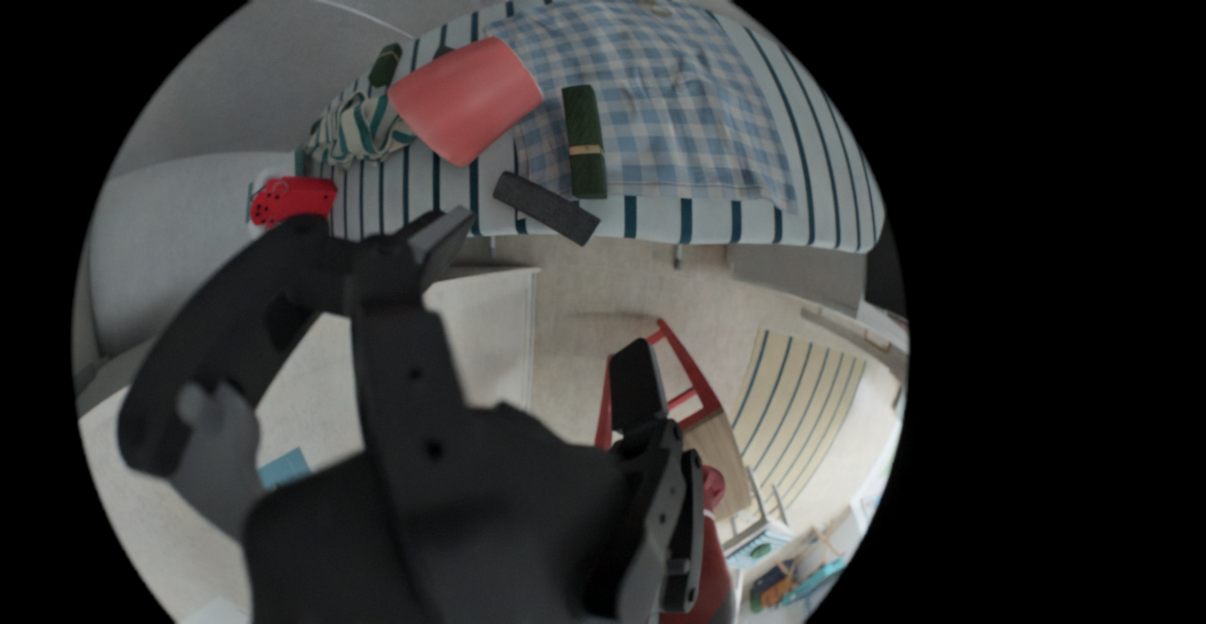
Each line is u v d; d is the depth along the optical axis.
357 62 0.219
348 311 0.051
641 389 0.079
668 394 0.951
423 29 0.171
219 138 0.206
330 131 0.192
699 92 0.076
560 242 0.991
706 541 0.198
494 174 0.205
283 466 0.235
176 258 0.262
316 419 0.289
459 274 0.661
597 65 0.113
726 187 0.109
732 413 0.789
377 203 0.284
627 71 0.104
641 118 0.123
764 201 0.094
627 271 0.896
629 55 0.092
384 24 0.118
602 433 0.555
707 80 0.063
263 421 0.214
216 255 0.389
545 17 0.096
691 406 0.904
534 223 0.206
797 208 0.070
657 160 0.134
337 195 0.320
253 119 0.233
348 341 0.323
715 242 0.139
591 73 0.121
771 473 0.669
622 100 0.123
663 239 0.161
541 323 1.157
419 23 0.153
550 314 1.121
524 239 1.060
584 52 0.110
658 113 0.113
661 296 0.856
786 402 0.597
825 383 0.416
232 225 0.411
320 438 0.295
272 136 0.350
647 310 0.904
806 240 0.076
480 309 0.676
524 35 0.119
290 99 0.243
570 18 0.087
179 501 0.079
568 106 0.126
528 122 0.169
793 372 0.556
